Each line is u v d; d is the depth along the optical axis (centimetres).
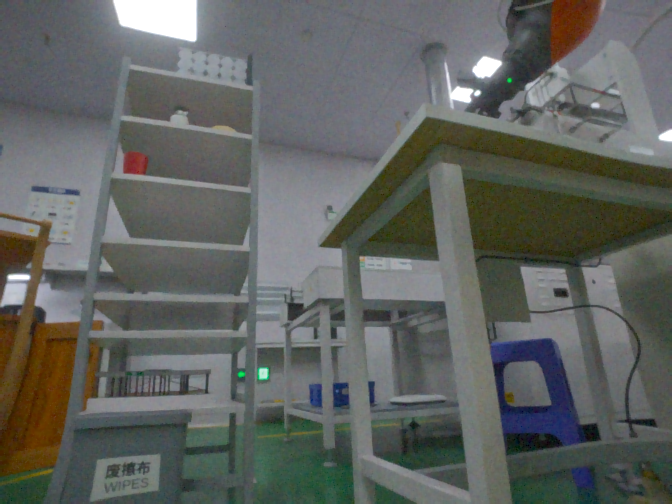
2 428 175.8
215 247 114.3
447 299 59.4
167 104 139.1
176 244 110.8
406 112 431.0
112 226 385.3
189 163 141.3
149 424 80.7
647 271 125.7
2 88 374.0
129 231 148.3
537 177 70.8
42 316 252.1
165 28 312.8
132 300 102.7
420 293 197.2
